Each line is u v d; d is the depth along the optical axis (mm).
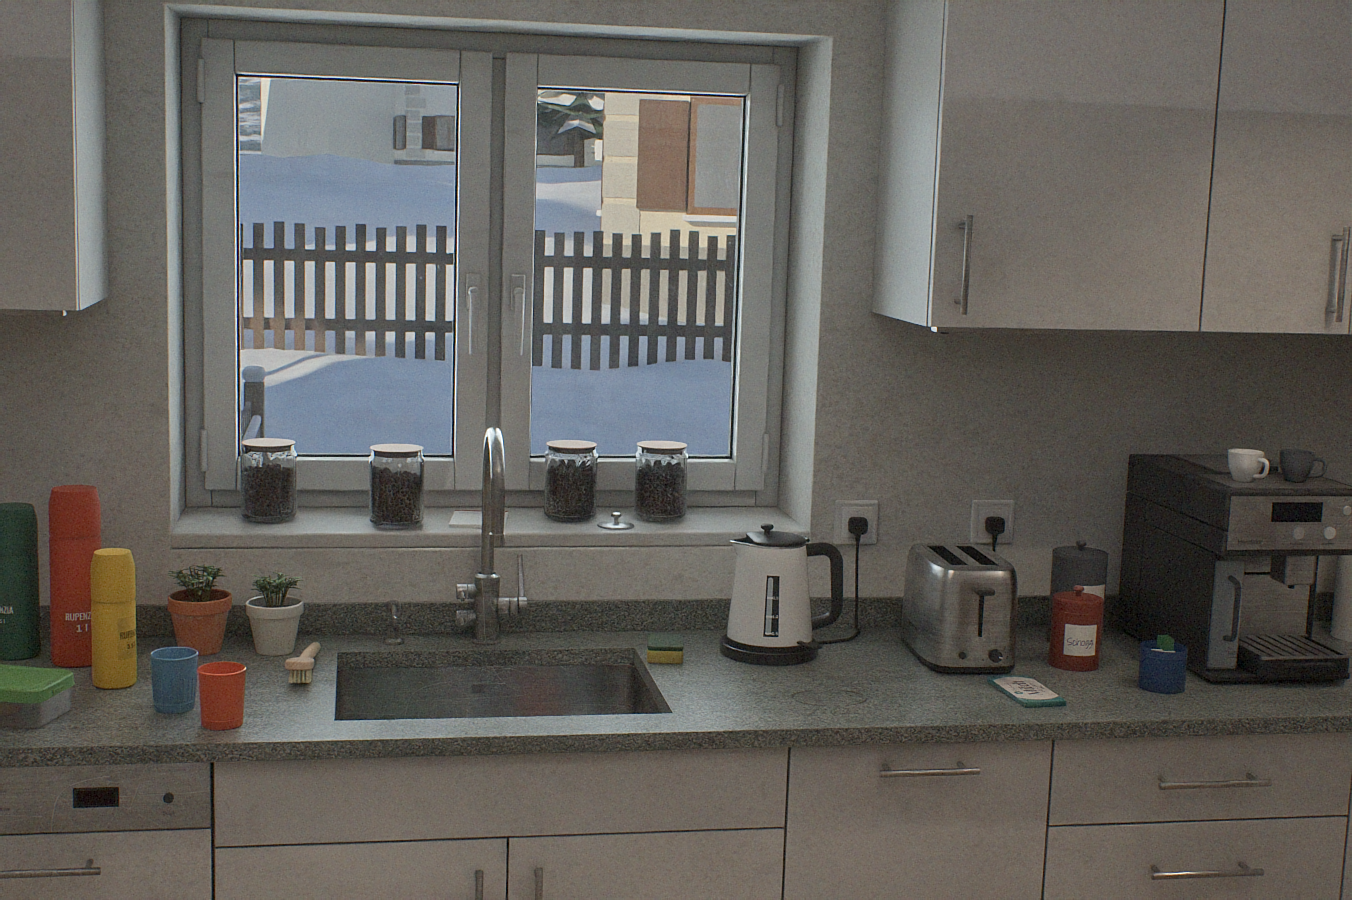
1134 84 2965
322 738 2619
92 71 2852
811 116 3361
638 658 3149
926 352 3343
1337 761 2958
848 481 3355
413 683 3126
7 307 2698
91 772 2586
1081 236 2991
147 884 2627
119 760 2561
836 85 3230
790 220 3520
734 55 3443
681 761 2748
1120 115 2969
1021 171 2954
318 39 3298
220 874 2645
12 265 2689
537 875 2690
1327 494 3042
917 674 3076
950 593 3058
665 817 2758
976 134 2930
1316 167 3048
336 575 3208
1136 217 3003
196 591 3106
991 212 2956
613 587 3305
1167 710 2908
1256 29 2988
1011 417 3394
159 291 3073
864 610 3386
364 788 2664
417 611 3229
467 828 2703
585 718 2760
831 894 2830
